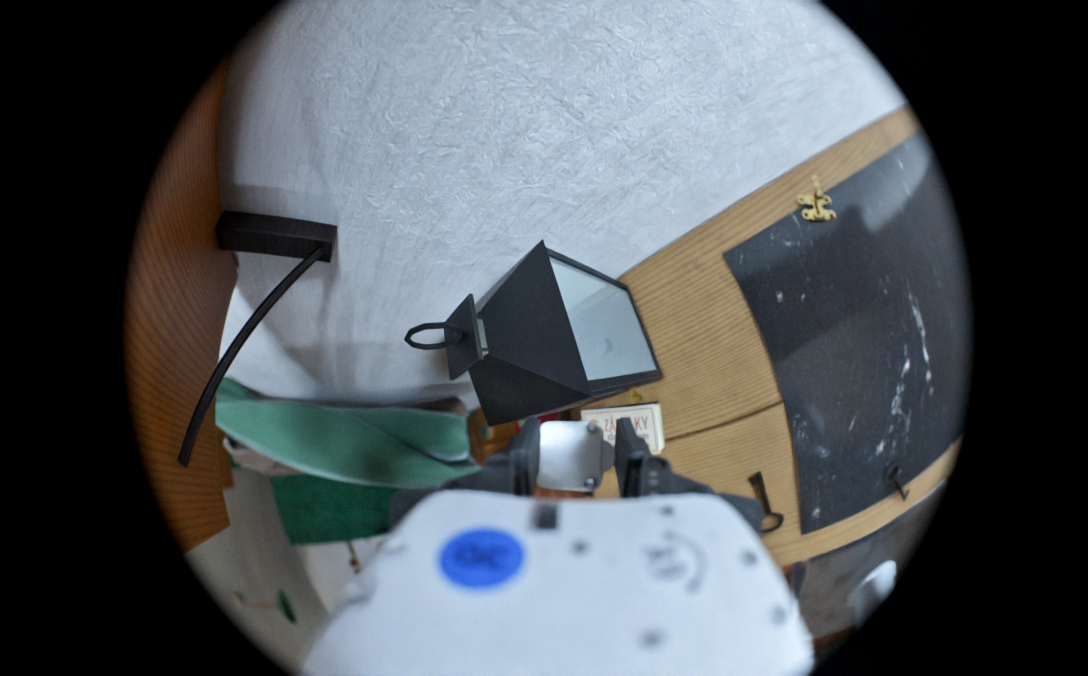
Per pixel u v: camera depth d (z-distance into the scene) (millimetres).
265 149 54
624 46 76
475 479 89
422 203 158
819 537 103
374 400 664
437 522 50
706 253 256
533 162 154
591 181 182
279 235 98
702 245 259
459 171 144
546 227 224
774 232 193
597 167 169
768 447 187
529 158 150
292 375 332
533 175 165
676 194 211
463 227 195
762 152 152
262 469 314
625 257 308
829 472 124
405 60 61
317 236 121
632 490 90
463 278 262
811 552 102
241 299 132
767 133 128
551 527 51
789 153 146
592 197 200
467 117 109
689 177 189
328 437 337
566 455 131
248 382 280
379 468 385
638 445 99
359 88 63
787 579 402
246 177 57
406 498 74
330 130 76
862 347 117
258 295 145
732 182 197
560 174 170
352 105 70
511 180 165
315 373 360
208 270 55
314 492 1093
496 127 121
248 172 56
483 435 1213
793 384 177
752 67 69
